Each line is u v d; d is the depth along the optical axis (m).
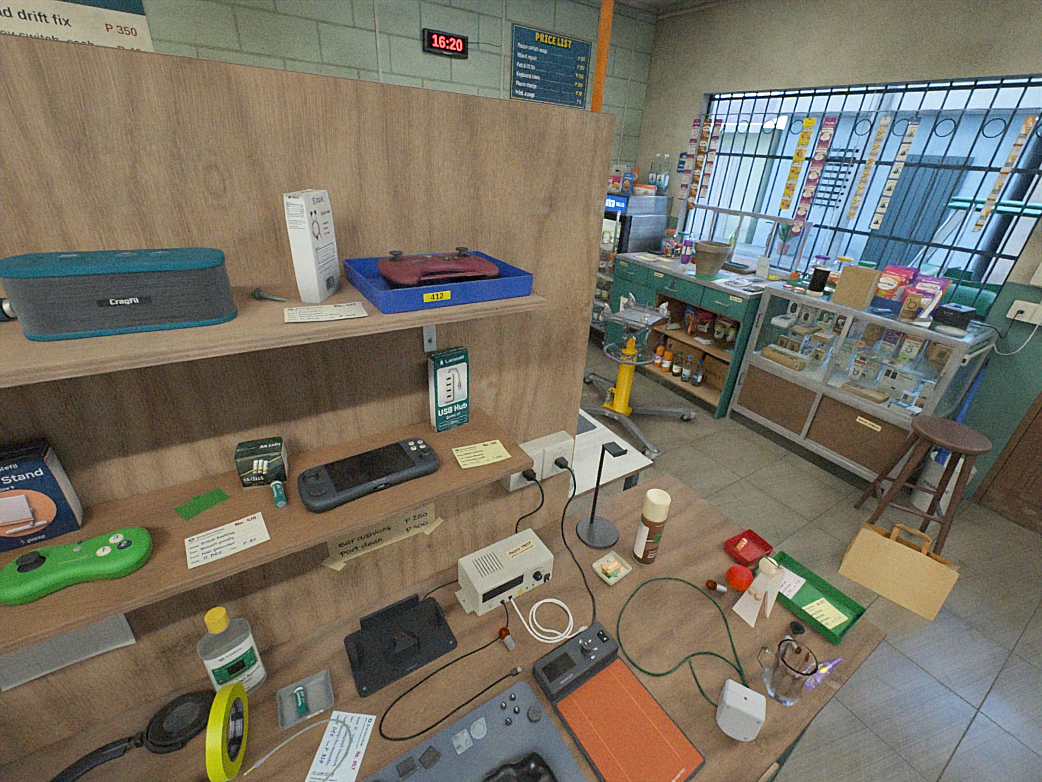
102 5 2.069
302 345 0.673
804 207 2.935
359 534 0.872
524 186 0.763
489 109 0.679
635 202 3.624
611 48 3.526
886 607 1.923
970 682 1.655
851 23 2.599
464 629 0.928
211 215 0.551
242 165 0.548
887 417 2.410
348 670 0.842
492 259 0.710
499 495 1.053
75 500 0.574
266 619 0.840
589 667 0.843
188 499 0.630
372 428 0.796
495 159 0.716
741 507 2.427
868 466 2.560
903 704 1.572
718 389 3.402
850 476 2.656
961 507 2.543
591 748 0.747
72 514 0.558
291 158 0.571
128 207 0.508
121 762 0.698
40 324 0.404
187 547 0.556
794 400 2.821
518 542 1.042
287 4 2.413
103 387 0.563
